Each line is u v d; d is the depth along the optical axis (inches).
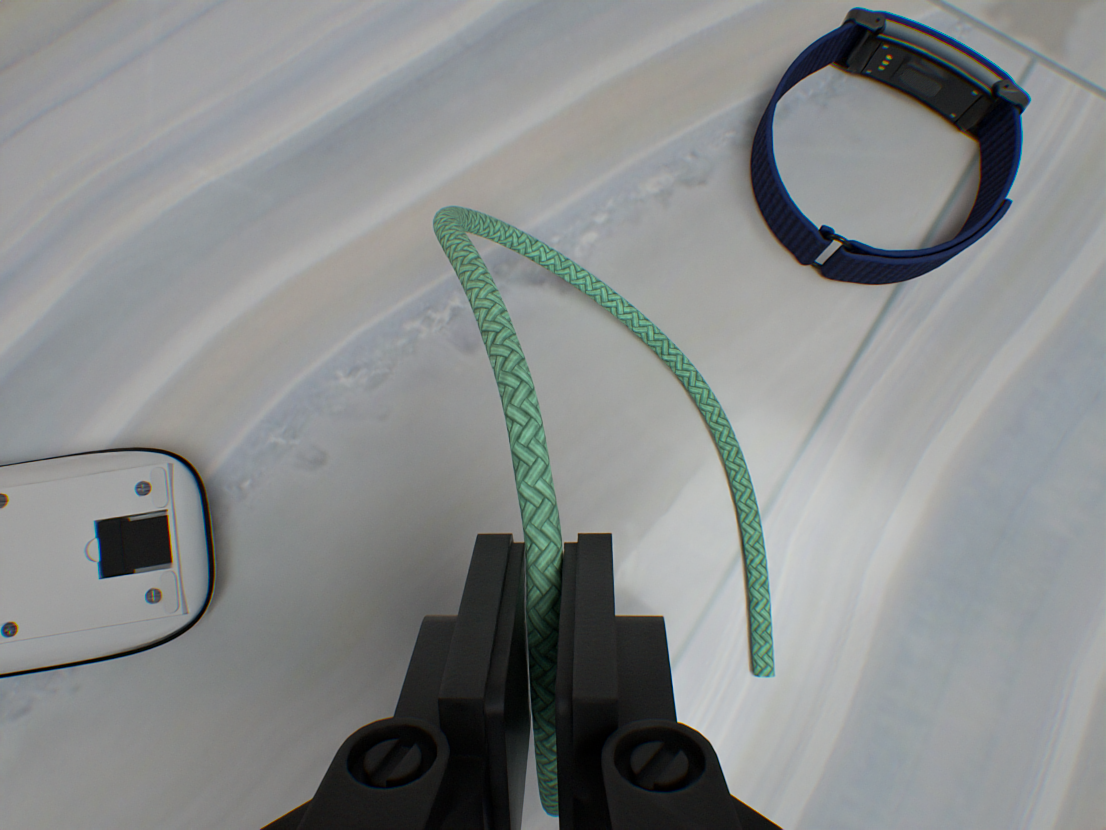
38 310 10.38
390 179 10.50
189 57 10.73
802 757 9.63
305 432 10.15
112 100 10.68
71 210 10.52
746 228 10.36
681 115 10.54
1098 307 10.18
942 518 9.92
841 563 9.88
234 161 10.56
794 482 9.99
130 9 10.82
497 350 5.59
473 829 3.87
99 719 9.80
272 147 10.57
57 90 10.71
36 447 10.18
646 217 10.40
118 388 10.25
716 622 9.82
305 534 10.01
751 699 9.71
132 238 10.47
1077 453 9.98
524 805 9.62
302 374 10.23
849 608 9.81
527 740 5.28
